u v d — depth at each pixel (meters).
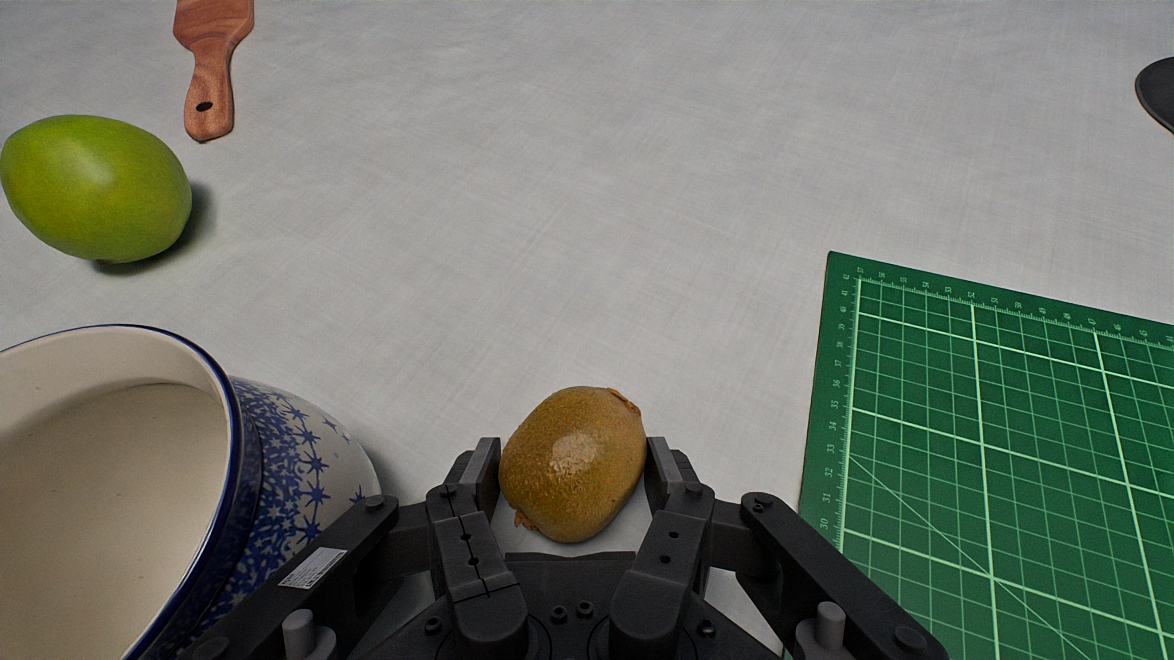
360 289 0.244
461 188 0.279
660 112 0.308
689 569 0.098
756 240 0.251
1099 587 0.164
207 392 0.120
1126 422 0.193
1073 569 0.167
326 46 0.362
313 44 0.364
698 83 0.323
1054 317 0.218
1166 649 0.155
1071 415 0.195
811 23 0.355
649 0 0.381
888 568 0.169
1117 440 0.189
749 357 0.217
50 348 0.116
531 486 0.154
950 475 0.185
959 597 0.164
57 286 0.252
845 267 0.237
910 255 0.243
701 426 0.201
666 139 0.295
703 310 0.230
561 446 0.155
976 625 0.160
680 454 0.172
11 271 0.258
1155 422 0.192
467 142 0.300
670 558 0.101
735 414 0.203
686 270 0.243
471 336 0.227
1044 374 0.204
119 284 0.251
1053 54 0.325
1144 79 0.305
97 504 0.152
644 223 0.260
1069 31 0.338
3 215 0.280
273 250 0.259
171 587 0.164
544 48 0.351
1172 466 0.184
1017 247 0.243
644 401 0.208
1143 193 0.259
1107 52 0.324
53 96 0.341
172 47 0.369
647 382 0.212
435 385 0.215
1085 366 0.206
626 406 0.173
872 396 0.202
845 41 0.342
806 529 0.120
